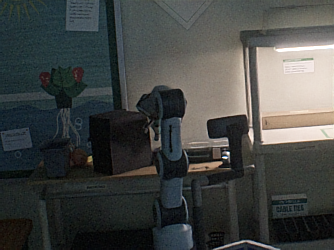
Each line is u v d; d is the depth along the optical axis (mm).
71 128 4267
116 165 3807
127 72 4279
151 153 3960
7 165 4256
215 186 3773
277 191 4403
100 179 3771
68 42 4224
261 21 4312
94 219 4336
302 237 3931
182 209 3494
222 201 4384
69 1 4203
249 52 3817
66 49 4227
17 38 4199
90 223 4336
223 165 3845
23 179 4261
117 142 3809
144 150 3926
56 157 3789
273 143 3852
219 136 2990
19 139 4247
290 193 4410
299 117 4178
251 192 4392
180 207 3494
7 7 4180
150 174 3788
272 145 3849
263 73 4338
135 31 4263
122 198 4338
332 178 4421
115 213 4342
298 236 4007
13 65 4211
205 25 4290
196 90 4317
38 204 3798
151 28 4268
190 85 4312
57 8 4203
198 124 4335
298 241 3932
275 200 4217
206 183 2918
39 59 4219
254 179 4273
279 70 4343
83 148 4282
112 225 4347
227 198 3881
